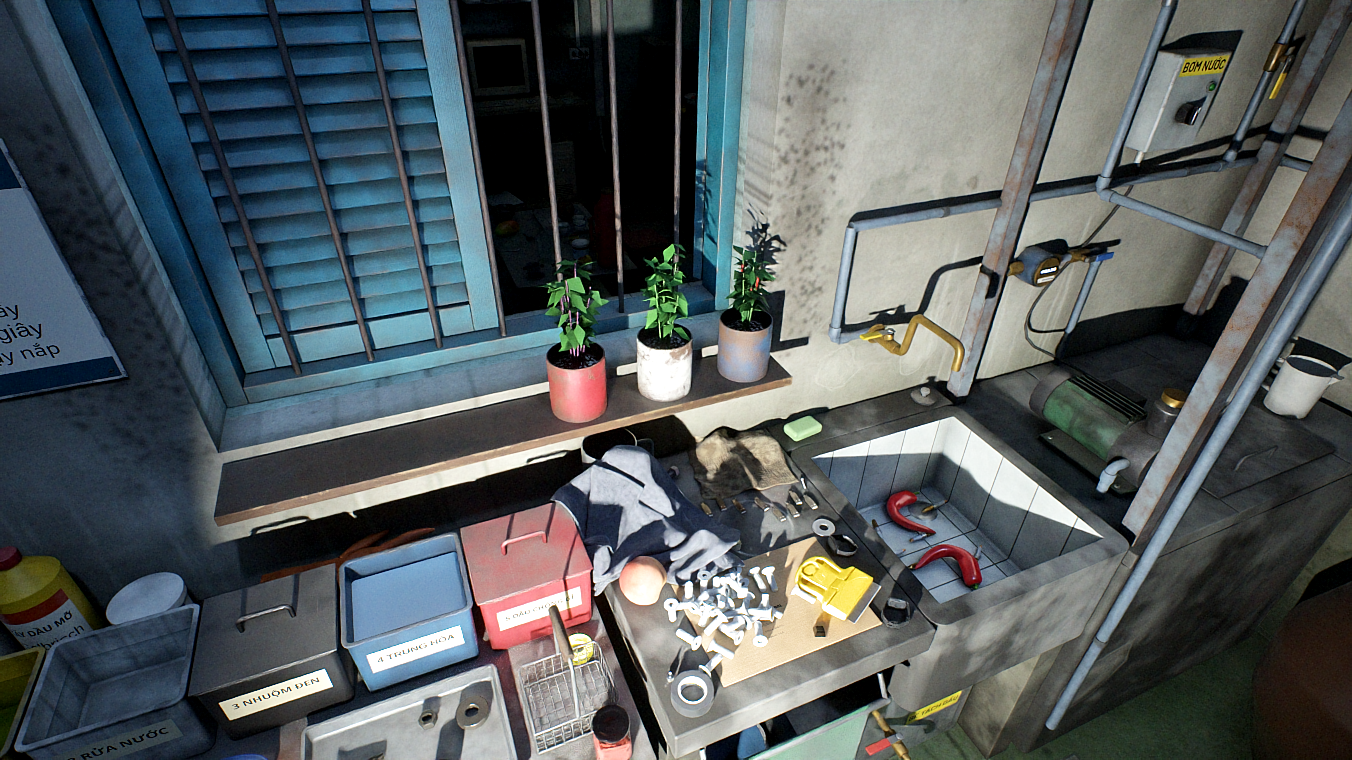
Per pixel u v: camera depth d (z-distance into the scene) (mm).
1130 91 1510
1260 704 1658
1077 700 1704
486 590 1099
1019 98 1397
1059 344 1895
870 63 1221
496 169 5075
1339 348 1760
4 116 807
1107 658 1620
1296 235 1007
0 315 903
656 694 1057
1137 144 1543
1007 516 1558
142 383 1022
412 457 1154
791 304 1446
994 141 1431
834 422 1624
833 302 1491
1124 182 1602
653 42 4460
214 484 1150
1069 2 1246
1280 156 1741
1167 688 1941
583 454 1328
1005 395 1794
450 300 1328
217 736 1044
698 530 1242
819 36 1156
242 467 1128
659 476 1328
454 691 1107
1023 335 1828
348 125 1104
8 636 1080
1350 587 1546
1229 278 1961
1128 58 1457
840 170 1316
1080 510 1394
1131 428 1454
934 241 1515
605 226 2994
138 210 1019
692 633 1145
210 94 1022
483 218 1238
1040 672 1574
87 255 911
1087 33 1378
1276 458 1591
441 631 1078
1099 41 1401
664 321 1227
